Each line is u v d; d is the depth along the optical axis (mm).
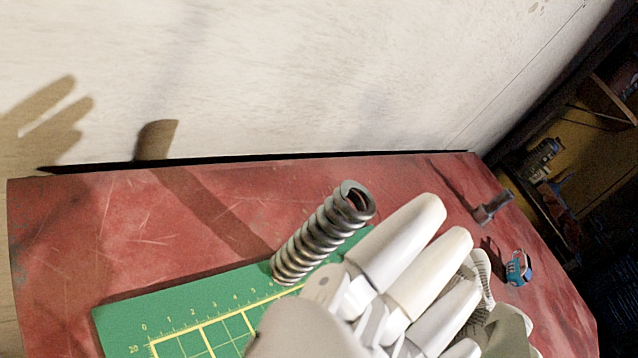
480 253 309
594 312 3558
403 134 407
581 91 944
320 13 176
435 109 396
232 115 211
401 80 290
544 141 857
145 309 128
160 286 143
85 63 121
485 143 782
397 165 390
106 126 157
